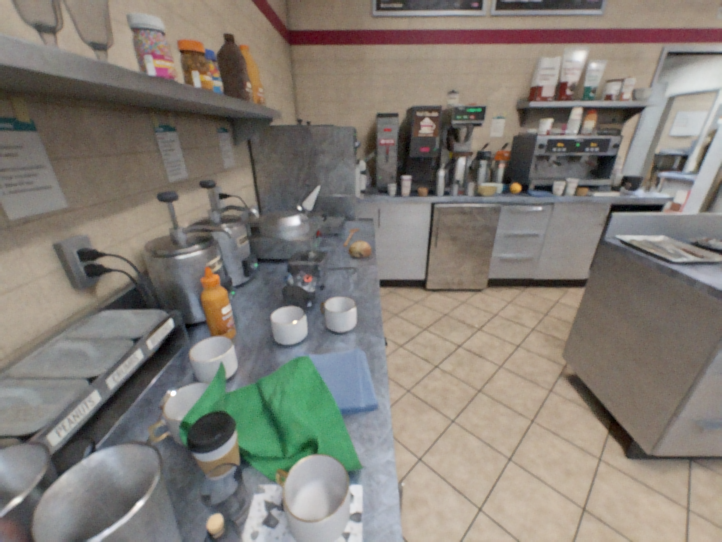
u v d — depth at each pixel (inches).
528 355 83.04
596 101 114.34
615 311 59.03
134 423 22.47
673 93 237.98
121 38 33.44
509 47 107.81
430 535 45.90
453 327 95.17
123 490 14.06
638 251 54.70
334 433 21.58
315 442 19.97
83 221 28.88
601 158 110.43
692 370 45.13
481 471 54.57
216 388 21.57
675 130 333.84
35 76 17.38
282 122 98.26
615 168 121.62
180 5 44.14
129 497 14.30
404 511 48.83
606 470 54.65
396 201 102.15
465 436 60.89
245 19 68.09
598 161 110.71
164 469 19.37
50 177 25.82
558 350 84.90
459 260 110.19
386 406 23.78
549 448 58.50
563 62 105.80
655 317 50.88
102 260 30.96
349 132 68.41
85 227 29.09
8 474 13.64
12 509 11.32
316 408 22.84
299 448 20.04
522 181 110.78
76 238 27.25
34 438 16.79
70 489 12.38
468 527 46.81
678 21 104.57
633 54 108.60
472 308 105.48
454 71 110.91
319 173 72.21
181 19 44.37
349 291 41.20
